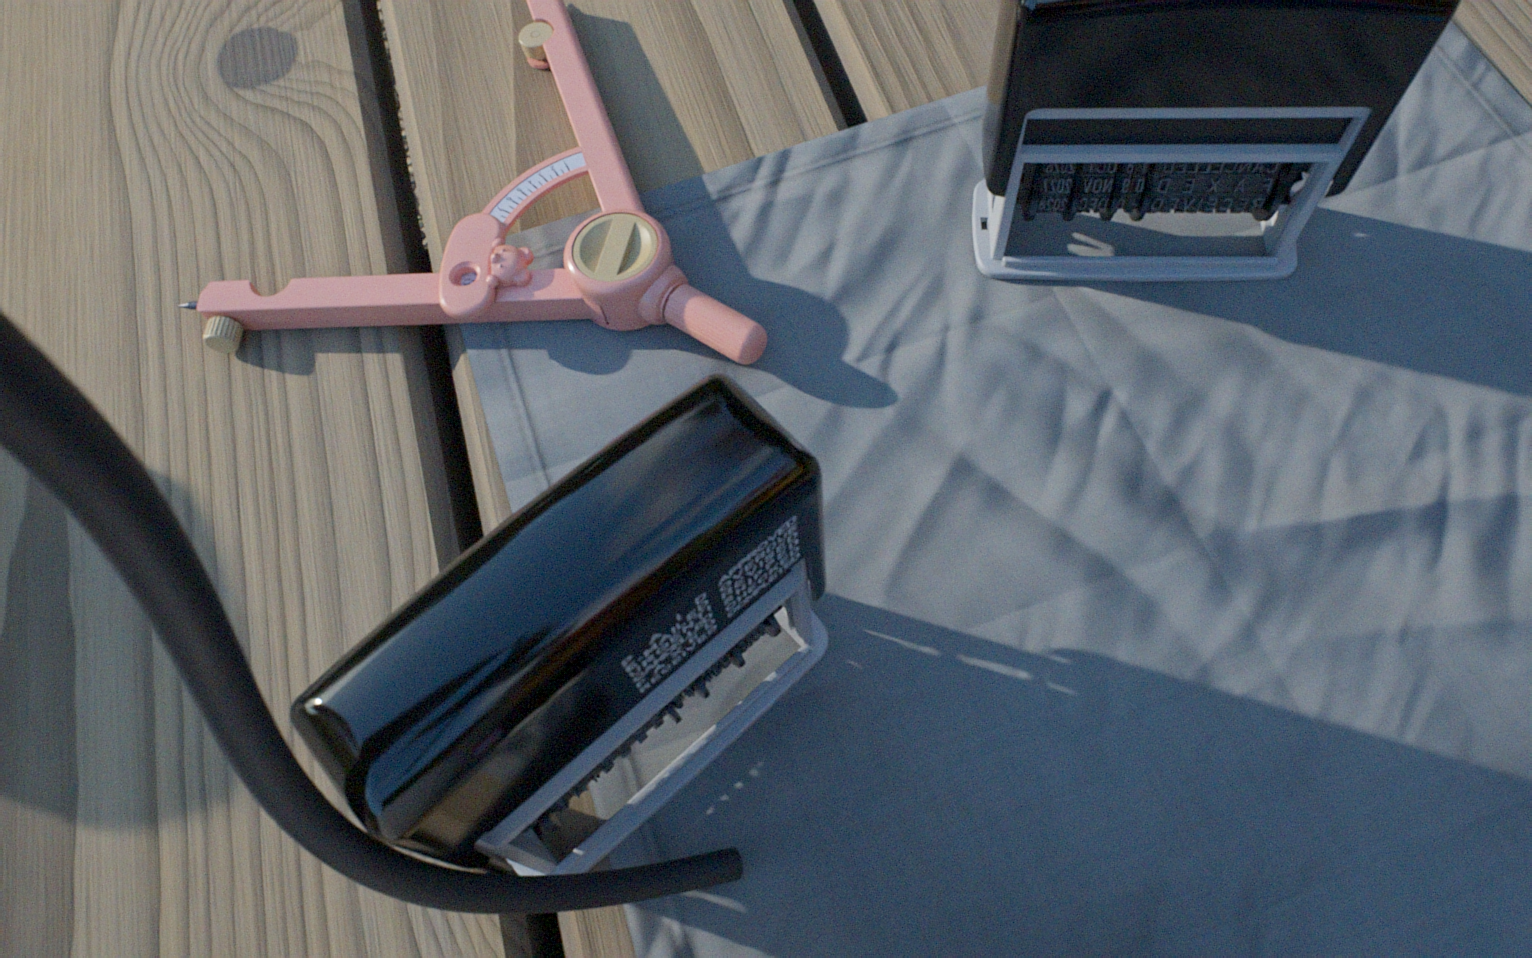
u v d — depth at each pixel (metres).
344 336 0.259
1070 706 0.212
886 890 0.199
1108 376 0.244
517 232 0.270
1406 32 0.191
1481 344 0.243
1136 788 0.205
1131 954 0.192
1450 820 0.200
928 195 0.268
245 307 0.253
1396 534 0.224
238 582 0.232
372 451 0.245
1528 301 0.247
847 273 0.259
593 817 0.208
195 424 0.250
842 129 0.282
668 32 0.298
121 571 0.086
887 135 0.277
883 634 0.220
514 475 0.240
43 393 0.066
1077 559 0.225
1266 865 0.198
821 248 0.263
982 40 0.292
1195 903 0.196
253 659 0.225
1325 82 0.202
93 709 0.221
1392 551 0.223
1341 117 0.215
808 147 0.277
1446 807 0.201
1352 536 0.225
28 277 0.271
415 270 0.281
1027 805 0.204
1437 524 0.225
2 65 0.304
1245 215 0.261
